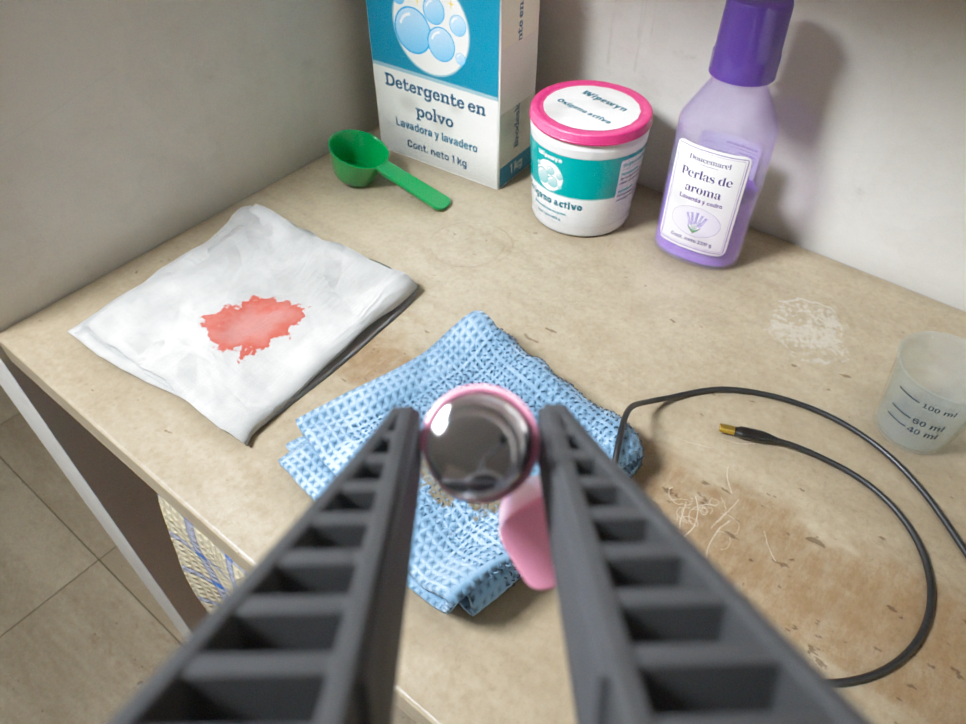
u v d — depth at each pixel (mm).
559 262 625
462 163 710
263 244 626
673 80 631
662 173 694
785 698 66
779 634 69
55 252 568
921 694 371
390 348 549
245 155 673
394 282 578
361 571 80
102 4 512
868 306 587
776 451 483
